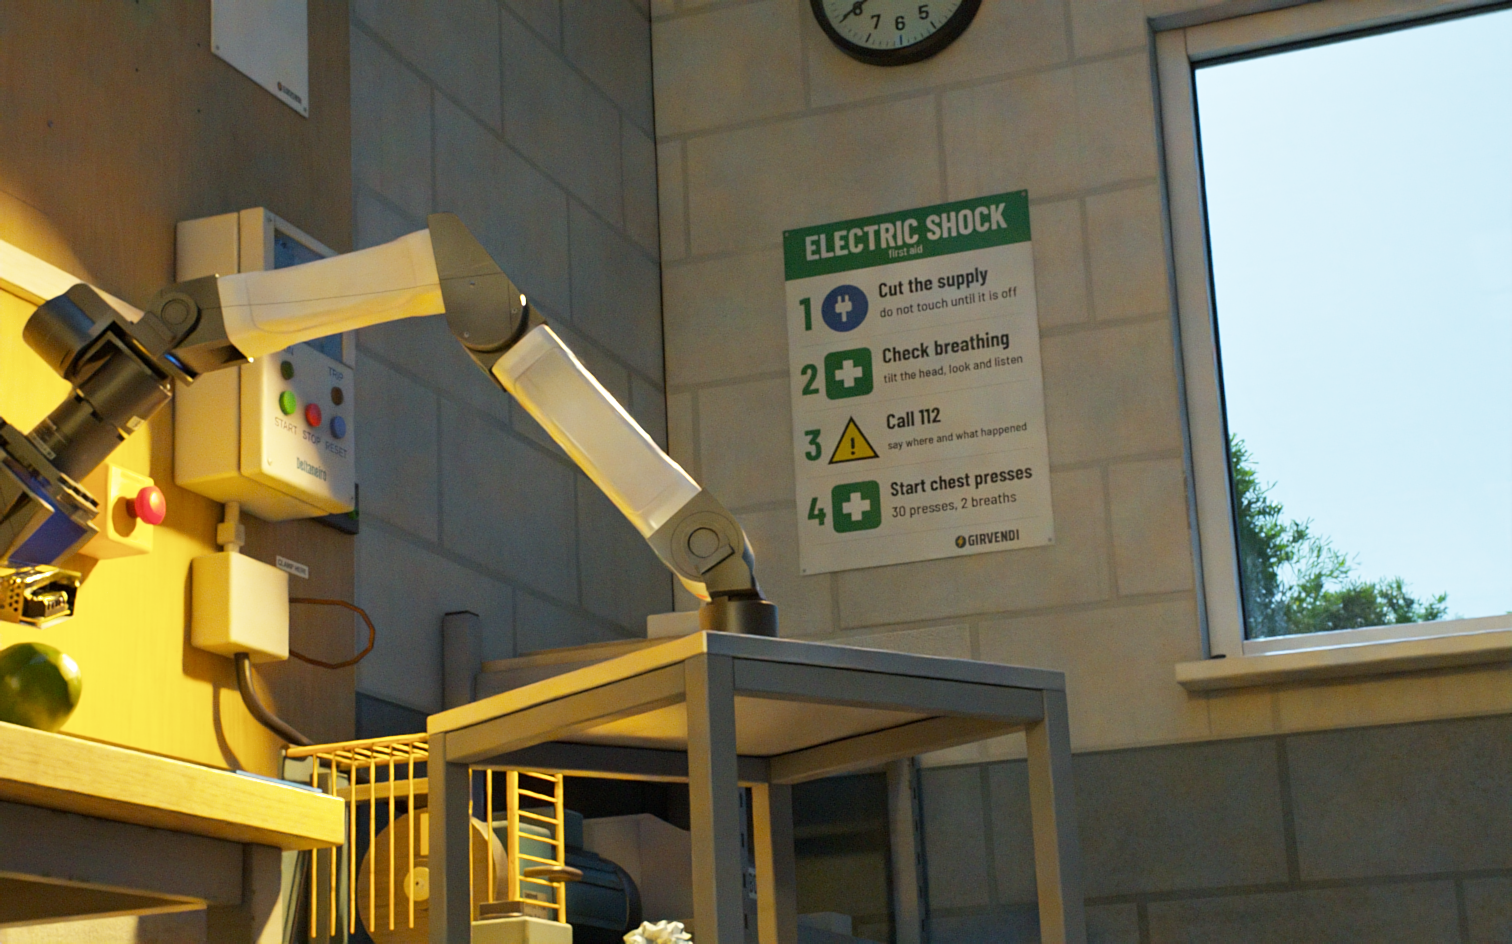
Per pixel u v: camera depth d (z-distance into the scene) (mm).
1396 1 4120
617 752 2134
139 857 2009
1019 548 4059
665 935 2526
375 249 2129
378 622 3276
